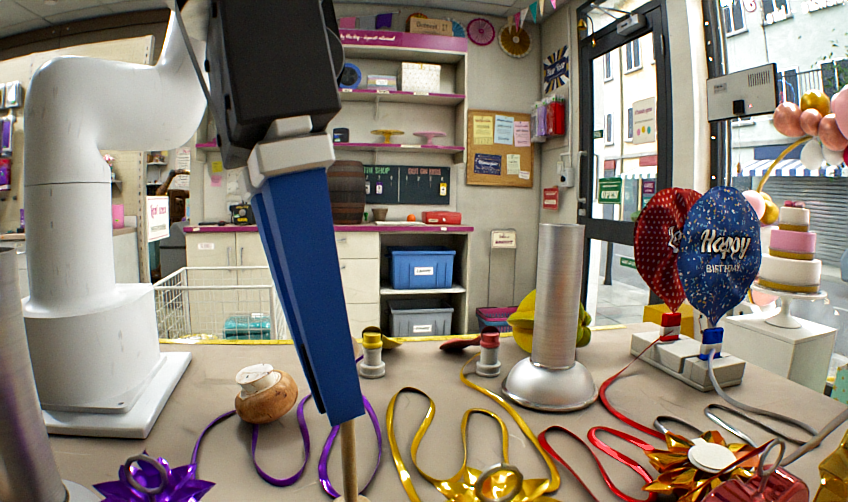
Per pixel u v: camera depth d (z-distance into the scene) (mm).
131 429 264
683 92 1789
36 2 2037
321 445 290
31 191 264
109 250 321
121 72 303
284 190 148
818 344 926
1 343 126
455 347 504
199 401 339
